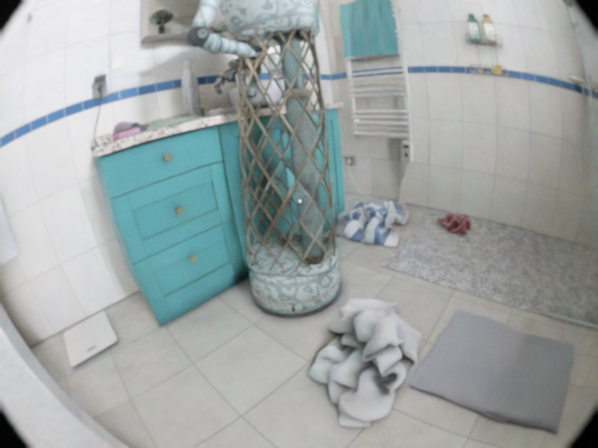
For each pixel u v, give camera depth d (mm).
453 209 1772
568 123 909
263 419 638
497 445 367
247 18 694
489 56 1152
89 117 929
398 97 1756
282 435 583
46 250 868
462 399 564
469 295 992
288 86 774
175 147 894
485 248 1285
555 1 505
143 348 905
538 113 1064
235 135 1070
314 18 700
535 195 1266
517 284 954
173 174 913
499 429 414
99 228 1089
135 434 527
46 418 137
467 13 1096
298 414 649
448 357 734
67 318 970
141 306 1169
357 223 1630
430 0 1220
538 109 1053
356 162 2244
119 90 1006
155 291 936
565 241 1126
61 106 794
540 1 616
